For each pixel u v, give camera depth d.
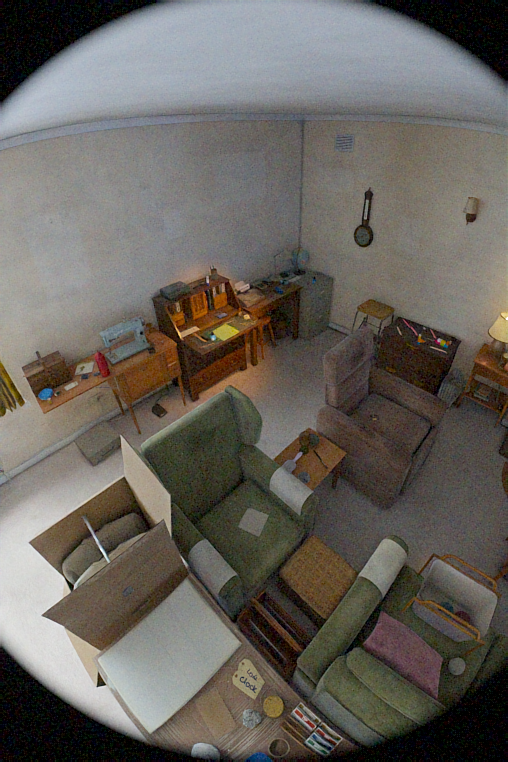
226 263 3.640
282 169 3.653
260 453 2.165
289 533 1.930
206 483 2.069
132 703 1.046
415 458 2.348
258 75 0.828
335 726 1.368
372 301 3.827
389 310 3.655
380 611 1.569
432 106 1.549
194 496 2.026
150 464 1.739
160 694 1.084
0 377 2.286
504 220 2.615
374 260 3.741
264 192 3.608
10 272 2.160
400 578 1.704
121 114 1.834
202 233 3.251
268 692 1.115
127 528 1.700
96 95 0.894
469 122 2.413
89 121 2.016
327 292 4.262
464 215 2.844
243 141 3.125
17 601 1.934
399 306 3.768
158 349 2.929
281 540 1.898
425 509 2.477
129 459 1.487
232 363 3.713
